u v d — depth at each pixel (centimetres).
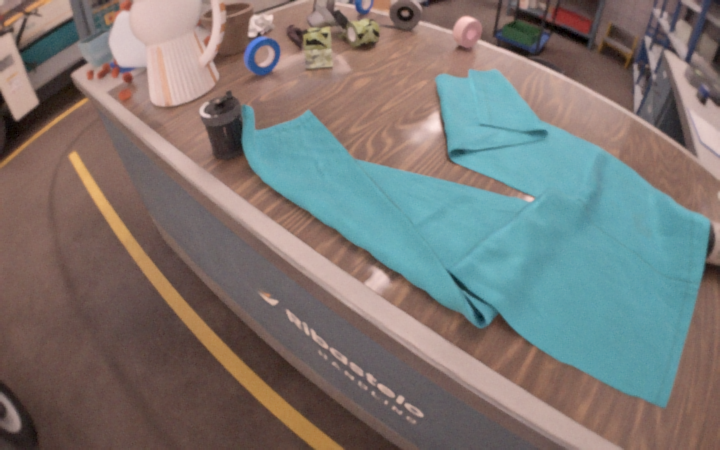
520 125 49.3
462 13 361.5
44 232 154.6
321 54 61.4
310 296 49.5
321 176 42.1
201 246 84.6
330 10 74.1
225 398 109.1
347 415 106.9
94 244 149.8
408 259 33.6
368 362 52.4
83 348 115.4
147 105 56.0
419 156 45.1
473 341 29.7
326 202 38.1
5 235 153.0
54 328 119.3
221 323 127.3
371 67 61.2
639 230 37.1
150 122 52.2
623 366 26.3
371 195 39.8
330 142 45.6
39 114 250.9
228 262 73.1
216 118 39.6
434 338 30.2
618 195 41.1
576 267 34.0
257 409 107.4
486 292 31.0
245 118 43.1
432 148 46.2
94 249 147.8
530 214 36.5
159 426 100.0
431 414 50.4
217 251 74.1
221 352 119.9
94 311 126.8
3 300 124.6
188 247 102.5
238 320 128.3
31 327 117.8
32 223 159.1
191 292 135.3
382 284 33.6
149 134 50.1
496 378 27.5
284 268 37.8
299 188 39.5
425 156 45.1
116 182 177.9
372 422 87.7
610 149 48.3
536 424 24.6
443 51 67.3
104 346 117.3
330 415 106.9
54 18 236.8
